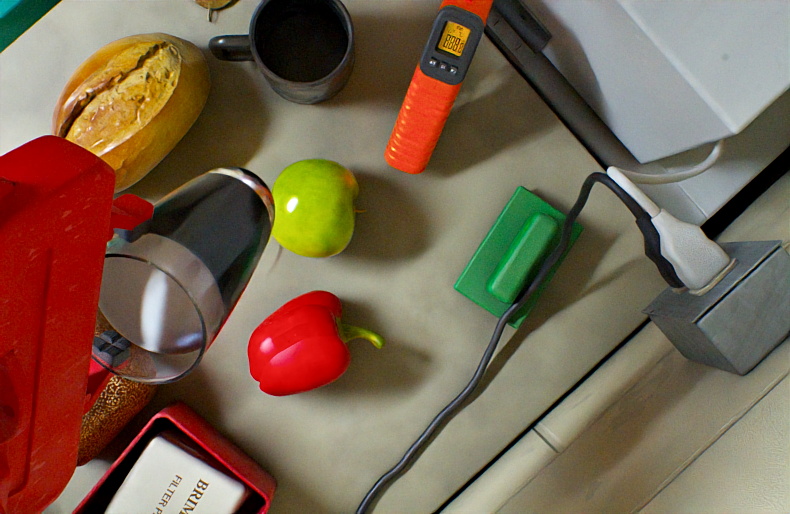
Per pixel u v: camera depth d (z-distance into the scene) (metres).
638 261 0.928
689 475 0.590
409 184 0.917
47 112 0.900
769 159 0.996
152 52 0.839
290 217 0.838
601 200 0.926
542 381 0.923
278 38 0.904
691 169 0.799
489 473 0.910
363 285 0.915
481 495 0.872
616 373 0.875
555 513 0.702
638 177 0.765
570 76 0.949
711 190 0.993
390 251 0.916
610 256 0.927
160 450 0.838
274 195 0.848
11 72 0.898
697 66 0.726
